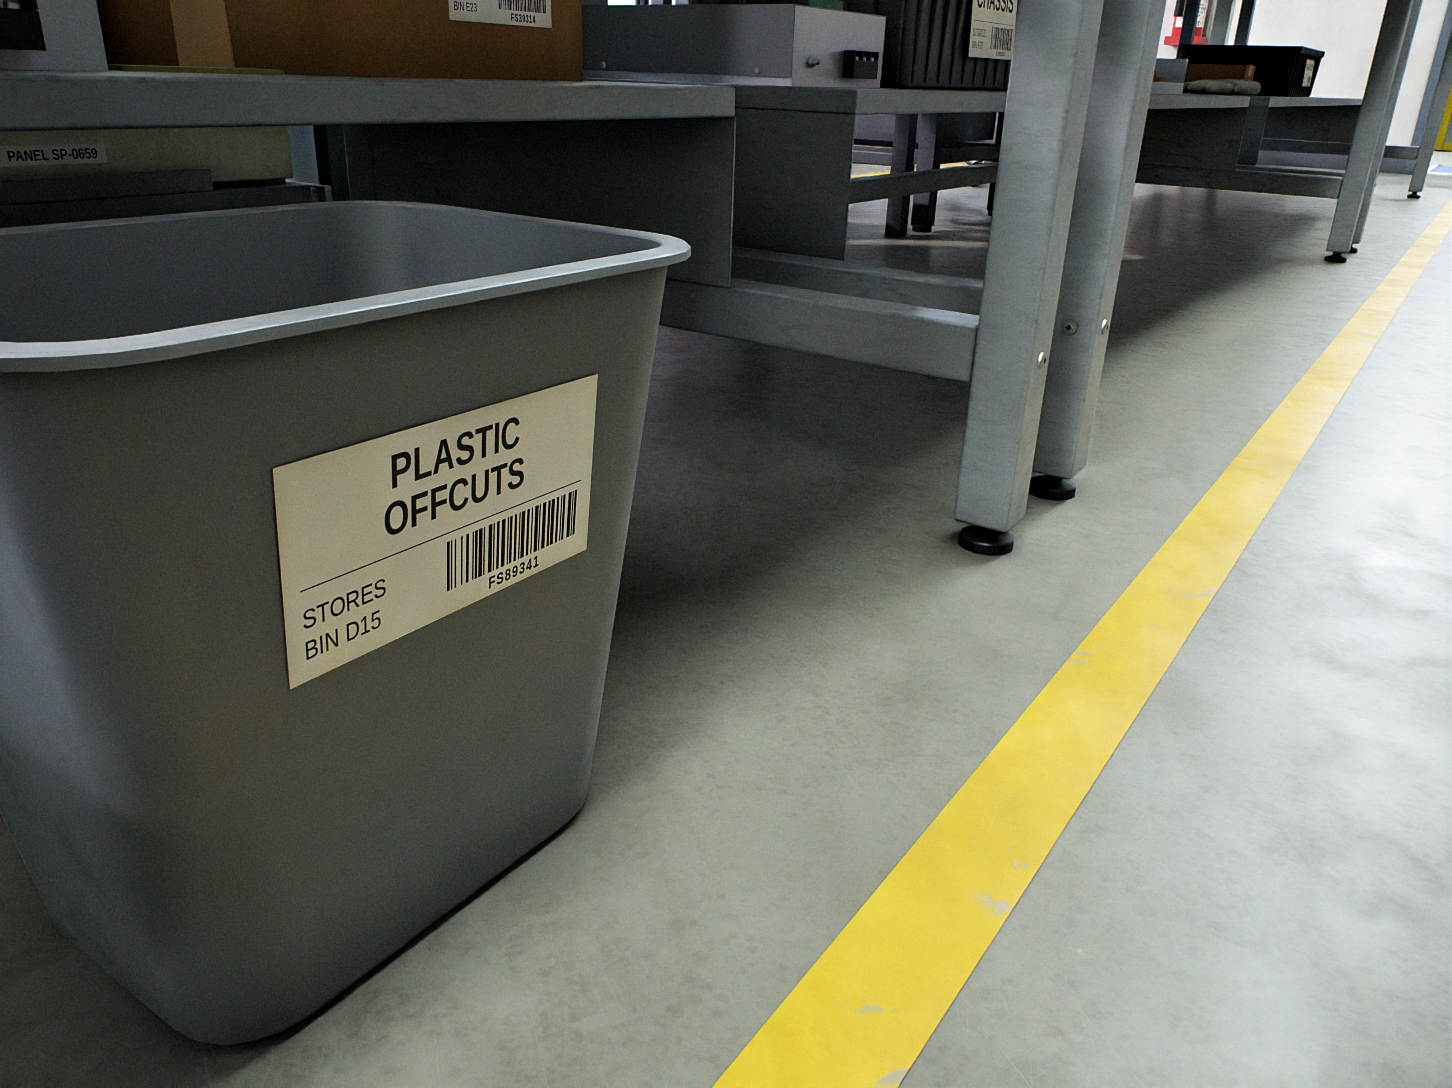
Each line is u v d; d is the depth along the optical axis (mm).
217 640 290
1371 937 435
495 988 396
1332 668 638
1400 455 1022
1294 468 974
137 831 312
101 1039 370
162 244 423
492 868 440
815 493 877
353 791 355
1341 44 4752
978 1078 368
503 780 425
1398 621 698
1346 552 801
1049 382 850
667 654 627
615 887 447
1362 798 521
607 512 420
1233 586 739
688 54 1006
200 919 332
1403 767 546
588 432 392
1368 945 431
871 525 819
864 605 694
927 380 1219
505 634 393
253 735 312
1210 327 1544
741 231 1011
